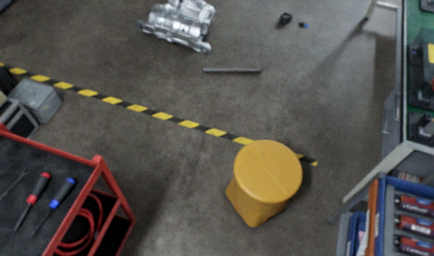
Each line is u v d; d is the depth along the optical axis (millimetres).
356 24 2929
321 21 2929
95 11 2853
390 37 2852
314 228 1877
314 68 2596
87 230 1324
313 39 2788
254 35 2780
